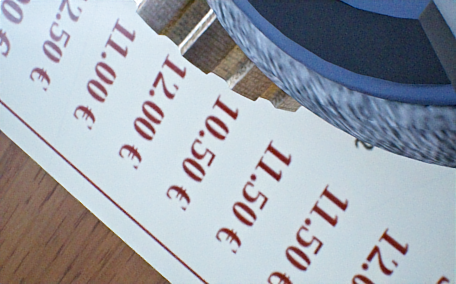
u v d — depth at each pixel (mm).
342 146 256
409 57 114
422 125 121
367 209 256
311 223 265
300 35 122
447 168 242
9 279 328
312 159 261
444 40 58
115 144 293
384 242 255
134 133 289
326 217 262
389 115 123
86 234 307
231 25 136
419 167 246
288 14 122
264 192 270
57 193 310
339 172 258
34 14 300
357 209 257
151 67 281
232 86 198
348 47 118
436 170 244
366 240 257
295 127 262
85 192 302
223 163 275
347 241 260
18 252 324
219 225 280
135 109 287
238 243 278
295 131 262
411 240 251
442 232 246
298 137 262
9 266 327
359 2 116
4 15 306
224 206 278
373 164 252
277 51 130
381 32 115
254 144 269
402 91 116
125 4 282
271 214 270
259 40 132
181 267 289
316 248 265
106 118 293
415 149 127
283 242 270
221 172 276
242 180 273
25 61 305
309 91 131
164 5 191
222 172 276
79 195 304
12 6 304
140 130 287
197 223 283
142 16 193
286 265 271
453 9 59
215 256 282
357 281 261
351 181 256
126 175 293
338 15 118
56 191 310
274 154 266
